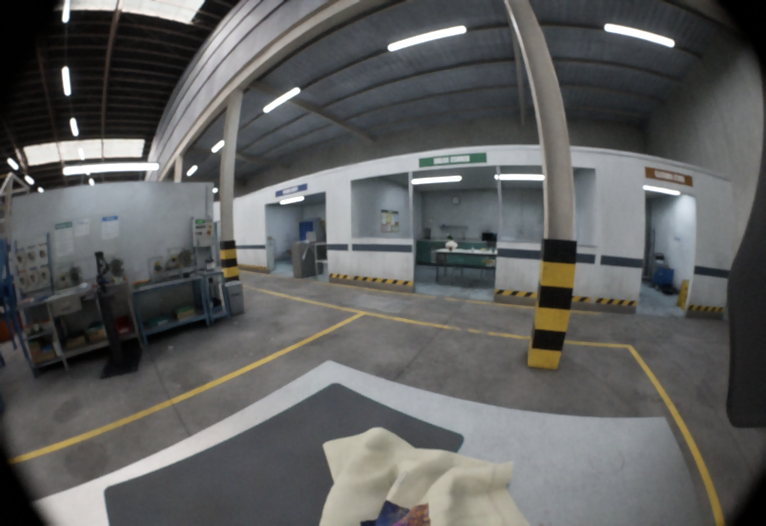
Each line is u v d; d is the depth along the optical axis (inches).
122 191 72.45
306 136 348.64
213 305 122.53
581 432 12.11
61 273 41.28
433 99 244.66
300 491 9.74
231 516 6.72
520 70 147.37
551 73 58.58
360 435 14.96
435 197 335.78
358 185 215.40
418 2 97.60
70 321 46.64
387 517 8.10
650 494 4.28
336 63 172.56
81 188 48.15
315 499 9.35
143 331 77.80
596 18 62.20
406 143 341.67
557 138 65.02
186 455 9.81
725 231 55.39
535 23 52.44
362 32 132.09
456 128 301.17
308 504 8.92
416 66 180.80
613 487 6.49
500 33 117.81
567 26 82.02
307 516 8.10
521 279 150.40
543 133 67.16
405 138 340.84
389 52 155.39
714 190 57.00
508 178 228.13
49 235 33.37
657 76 75.00
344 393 20.10
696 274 77.68
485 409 17.25
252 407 16.85
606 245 117.22
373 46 151.07
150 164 76.41
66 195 39.99
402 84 215.25
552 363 73.35
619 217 109.31
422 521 7.66
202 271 119.51
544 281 72.07
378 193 245.75
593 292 125.82
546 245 70.06
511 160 139.84
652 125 139.97
